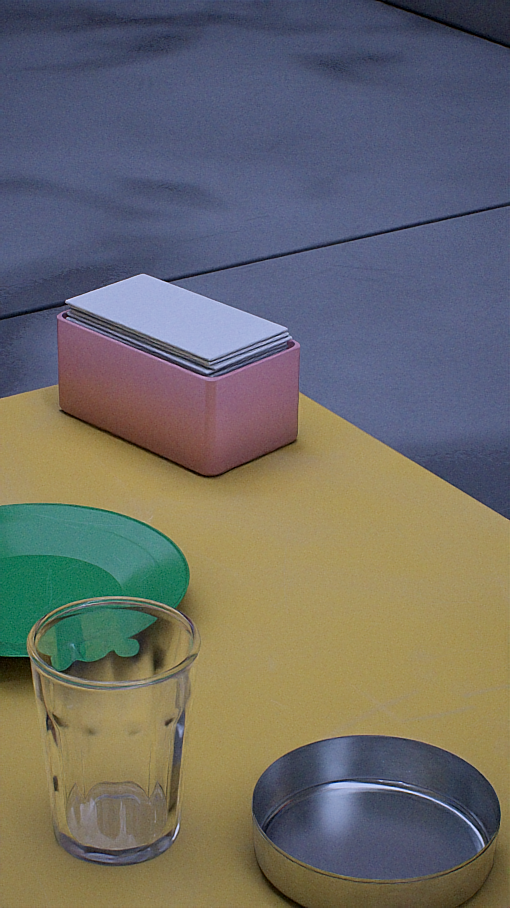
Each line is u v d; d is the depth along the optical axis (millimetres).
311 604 1054
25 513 1101
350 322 2587
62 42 3707
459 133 3276
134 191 3006
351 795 907
